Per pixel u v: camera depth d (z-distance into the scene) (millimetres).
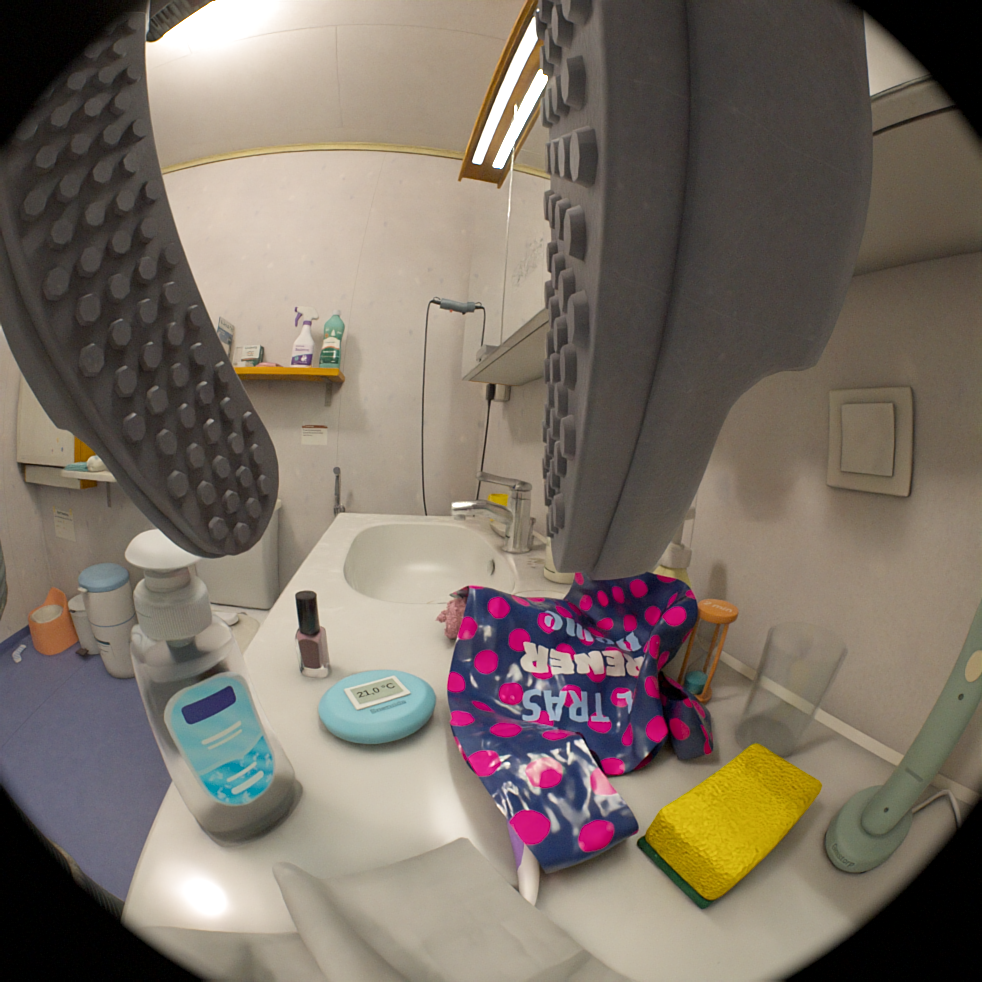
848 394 192
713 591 342
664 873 88
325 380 1225
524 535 706
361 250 1257
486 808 150
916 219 71
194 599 99
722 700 236
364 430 1335
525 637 282
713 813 98
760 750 132
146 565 82
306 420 1271
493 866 107
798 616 231
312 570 505
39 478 753
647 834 110
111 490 1016
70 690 527
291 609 372
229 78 529
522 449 990
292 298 1205
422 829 129
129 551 84
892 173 57
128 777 397
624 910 70
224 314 1128
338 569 528
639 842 112
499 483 675
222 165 992
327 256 1222
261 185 1082
